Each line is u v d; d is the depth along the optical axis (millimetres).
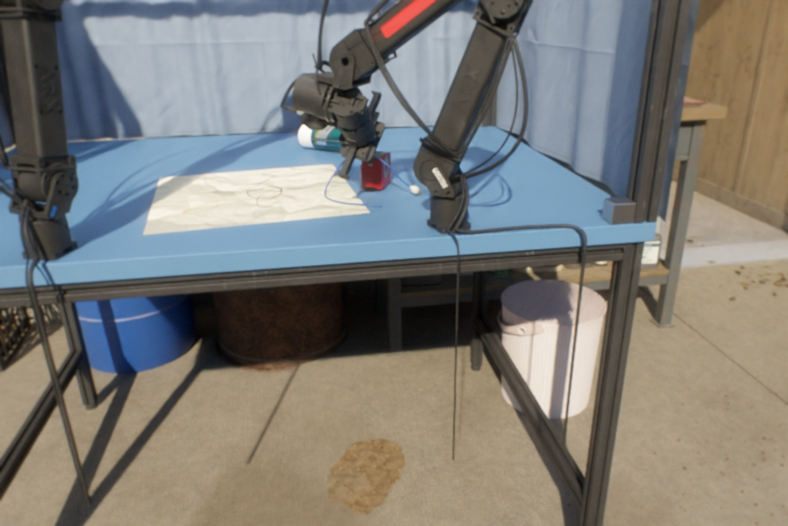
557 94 1417
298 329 2159
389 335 2232
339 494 1611
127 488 1645
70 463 1738
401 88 1807
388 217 1065
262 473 1692
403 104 856
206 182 1289
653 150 983
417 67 1783
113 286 934
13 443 1486
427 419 1903
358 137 1038
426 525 1517
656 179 993
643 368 2153
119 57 1655
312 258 949
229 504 1588
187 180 1306
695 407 1943
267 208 1119
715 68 3858
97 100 1695
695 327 2418
